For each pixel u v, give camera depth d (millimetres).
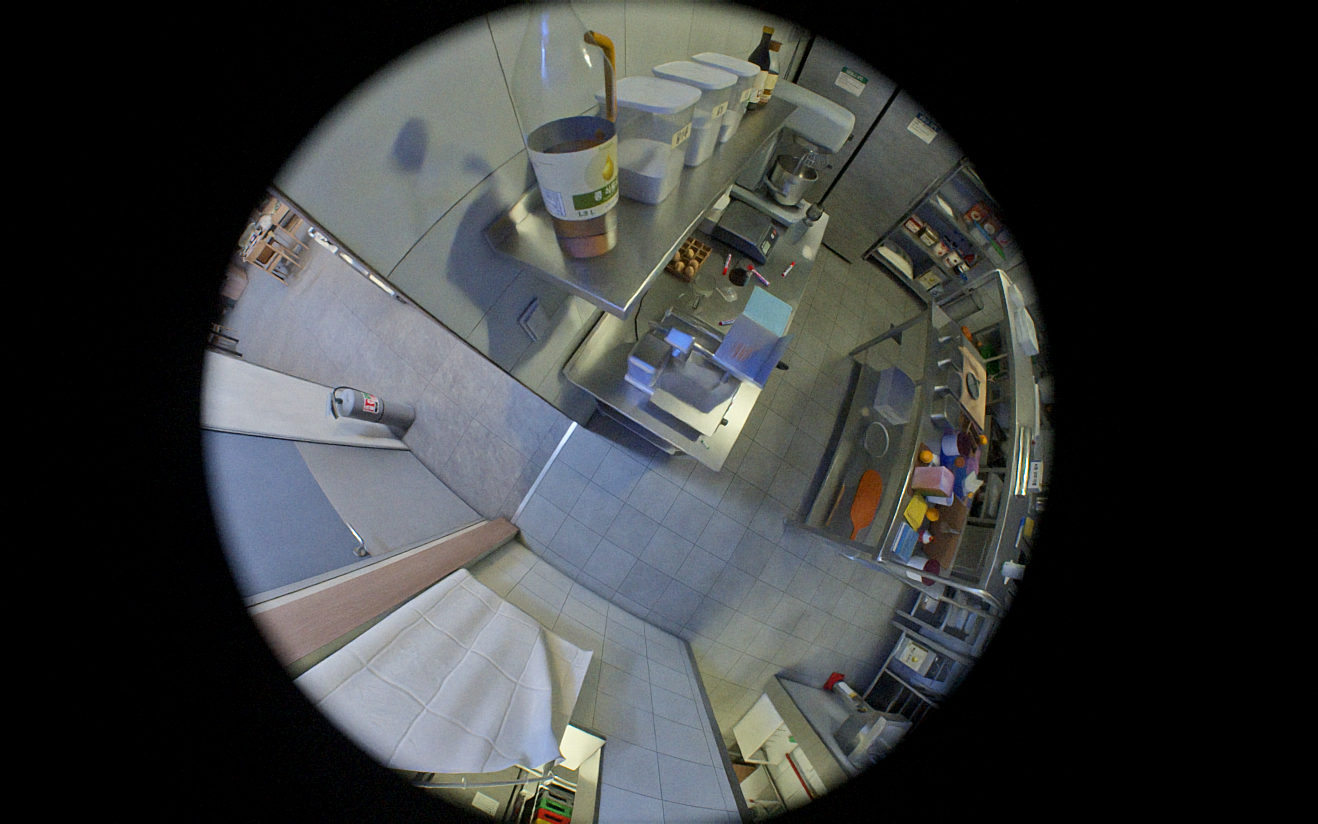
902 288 2112
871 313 2027
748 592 1608
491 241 348
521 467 1769
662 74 244
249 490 464
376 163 149
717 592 1613
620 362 979
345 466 1048
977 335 1904
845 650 1471
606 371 972
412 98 127
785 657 1492
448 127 181
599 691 813
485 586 971
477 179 264
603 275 350
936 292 1862
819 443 1800
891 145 976
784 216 1083
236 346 2046
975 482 839
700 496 1737
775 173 942
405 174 183
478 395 1861
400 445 1714
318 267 2212
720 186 392
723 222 1001
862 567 1611
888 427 1620
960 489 868
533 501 1727
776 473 1762
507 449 1790
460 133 198
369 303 2047
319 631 332
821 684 1415
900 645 1273
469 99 172
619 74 285
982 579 392
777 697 1274
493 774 1016
